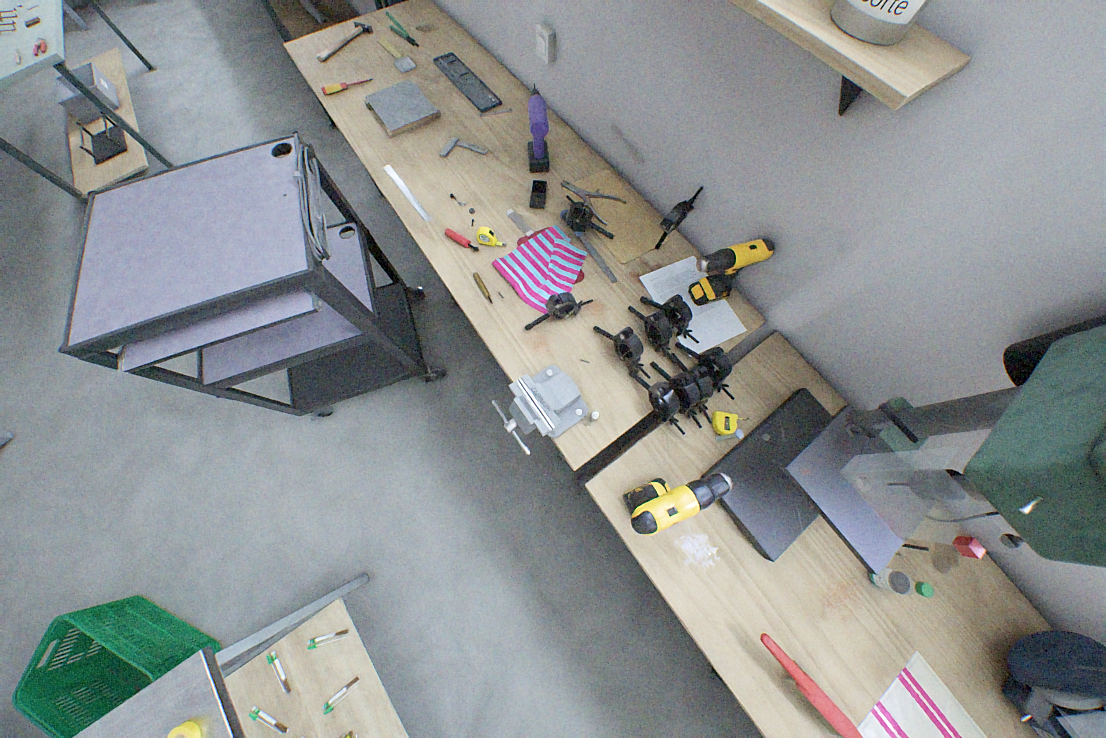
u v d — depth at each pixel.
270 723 1.142
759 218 0.848
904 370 0.748
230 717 0.681
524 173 1.178
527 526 1.593
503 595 1.490
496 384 1.832
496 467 1.682
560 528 1.595
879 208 0.625
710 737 1.328
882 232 0.643
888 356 0.763
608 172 1.189
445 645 1.415
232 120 2.509
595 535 1.590
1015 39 0.389
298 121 2.514
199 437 1.675
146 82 2.678
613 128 1.093
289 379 1.598
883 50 0.418
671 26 0.753
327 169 2.342
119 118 1.806
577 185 1.162
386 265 1.678
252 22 3.009
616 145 1.127
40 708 1.049
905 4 0.378
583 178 1.179
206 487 1.594
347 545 1.535
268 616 1.421
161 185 0.927
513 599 1.486
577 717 1.342
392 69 1.371
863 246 0.685
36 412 1.678
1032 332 0.529
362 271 1.282
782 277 0.887
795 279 0.858
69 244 2.069
